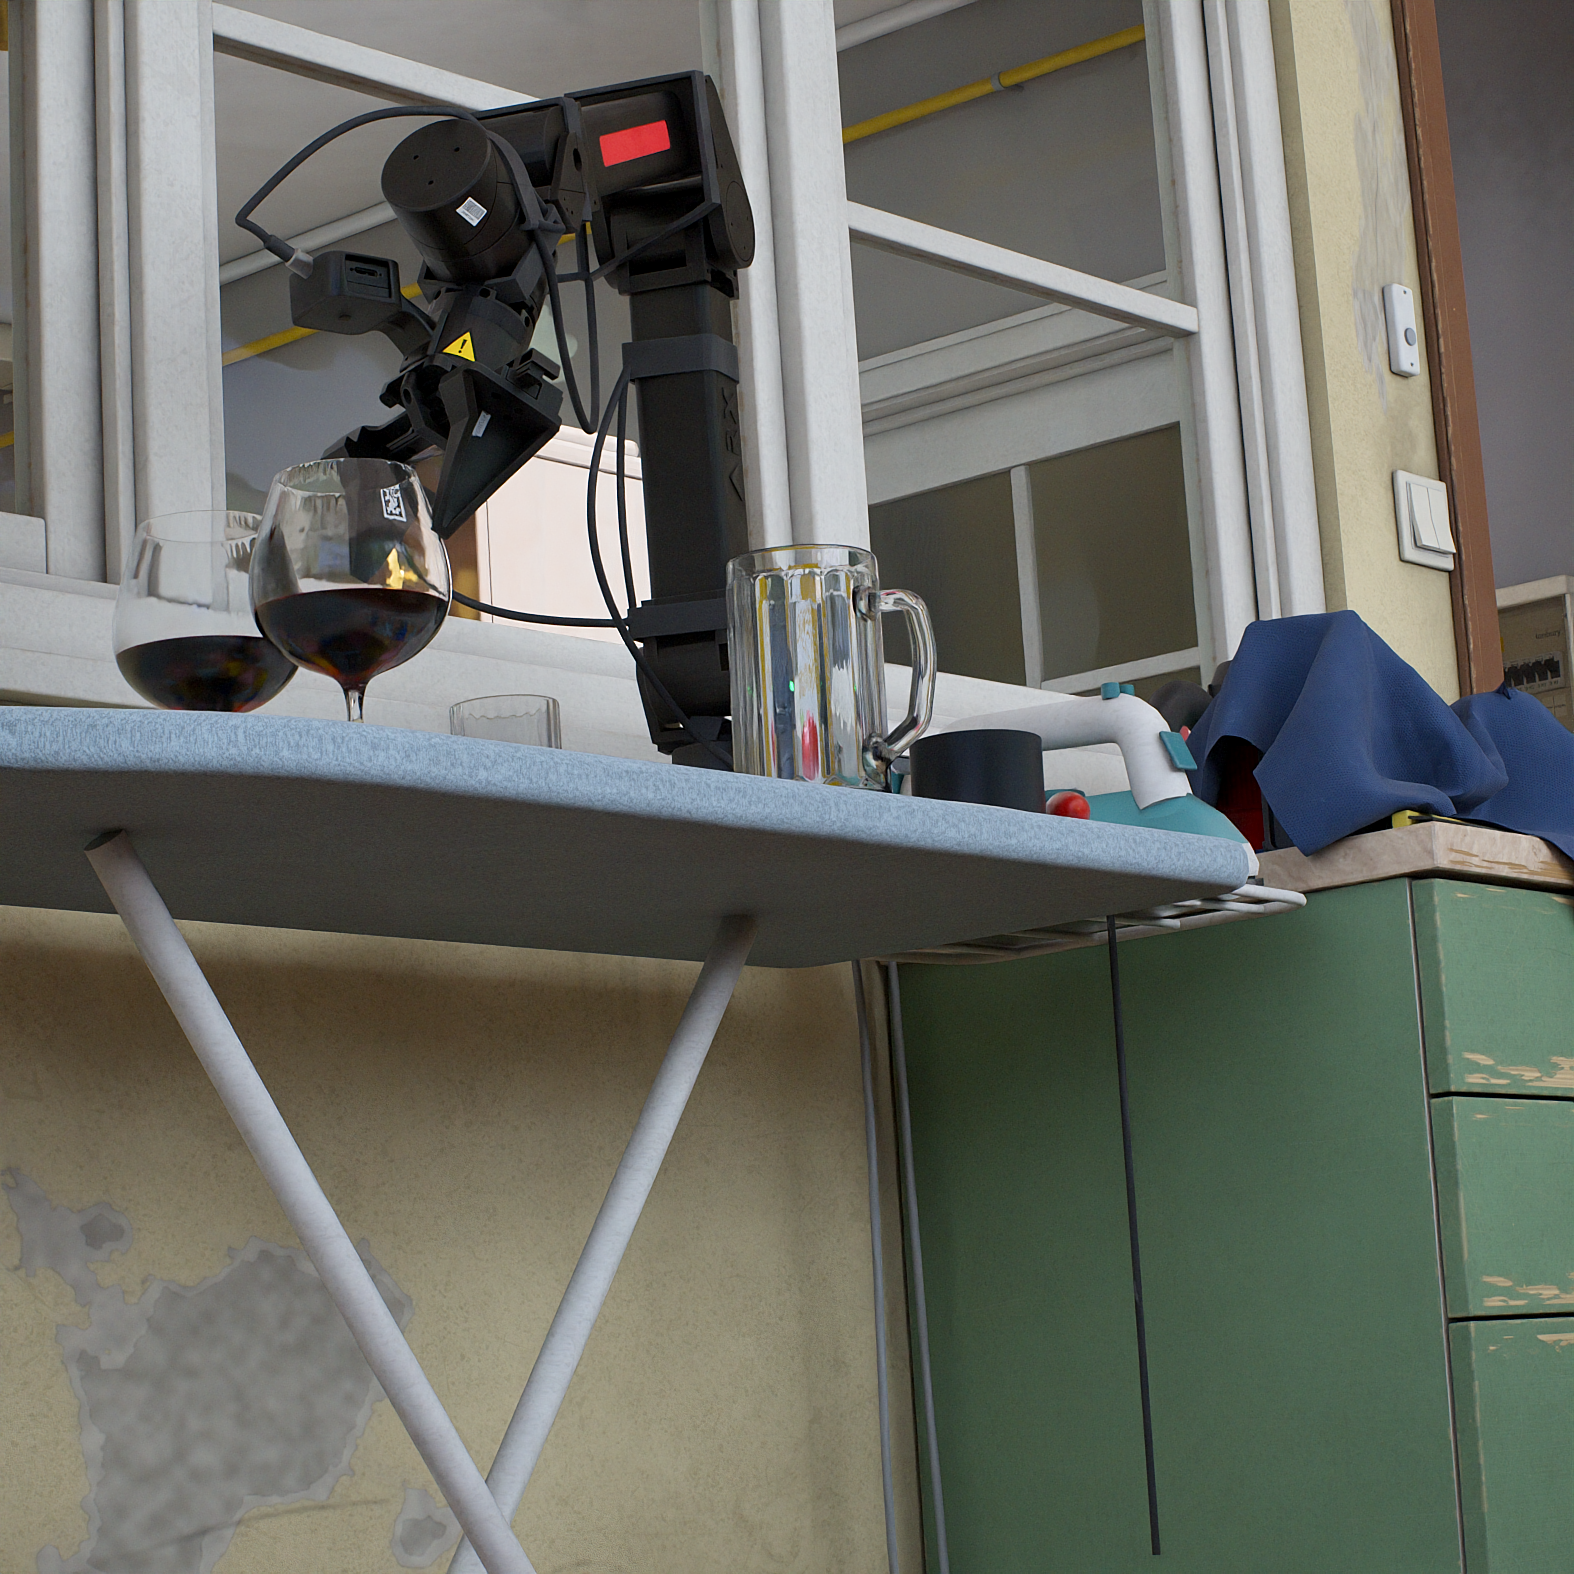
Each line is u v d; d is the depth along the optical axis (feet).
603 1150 8.182
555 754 6.157
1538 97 16.188
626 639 7.385
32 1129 7.057
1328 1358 8.067
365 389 20.985
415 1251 7.730
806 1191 8.650
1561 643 15.678
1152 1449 7.812
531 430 6.461
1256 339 10.820
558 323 6.766
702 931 7.681
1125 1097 7.929
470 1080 7.921
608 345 19.767
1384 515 10.976
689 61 19.116
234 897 6.863
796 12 9.401
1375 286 11.142
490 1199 7.910
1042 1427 8.550
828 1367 8.613
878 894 7.334
